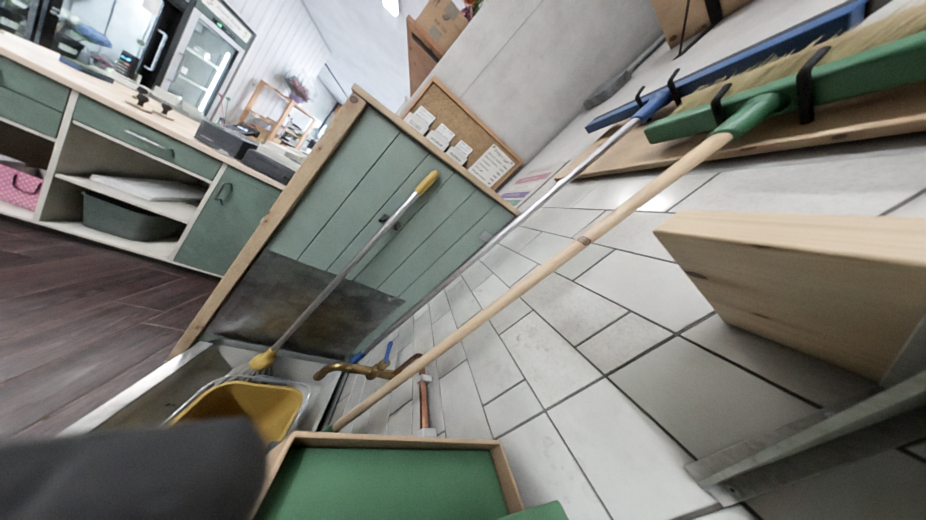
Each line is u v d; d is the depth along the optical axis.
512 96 0.866
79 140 0.754
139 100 0.743
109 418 0.445
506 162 0.987
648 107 0.401
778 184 0.221
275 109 3.151
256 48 2.365
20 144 0.893
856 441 0.115
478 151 0.940
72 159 0.775
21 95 0.658
